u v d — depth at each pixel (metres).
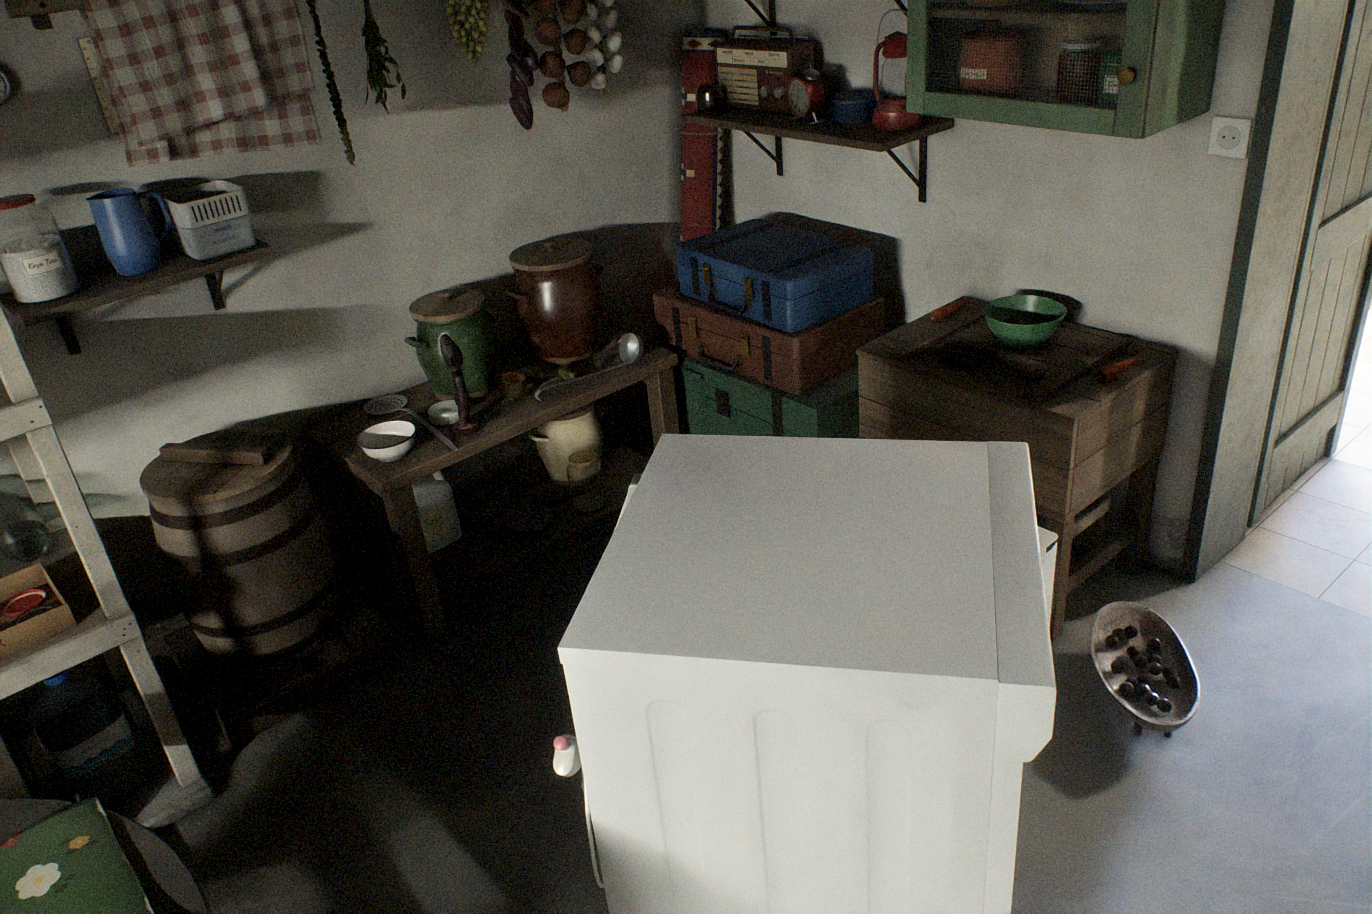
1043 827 2.192
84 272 2.461
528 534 3.092
